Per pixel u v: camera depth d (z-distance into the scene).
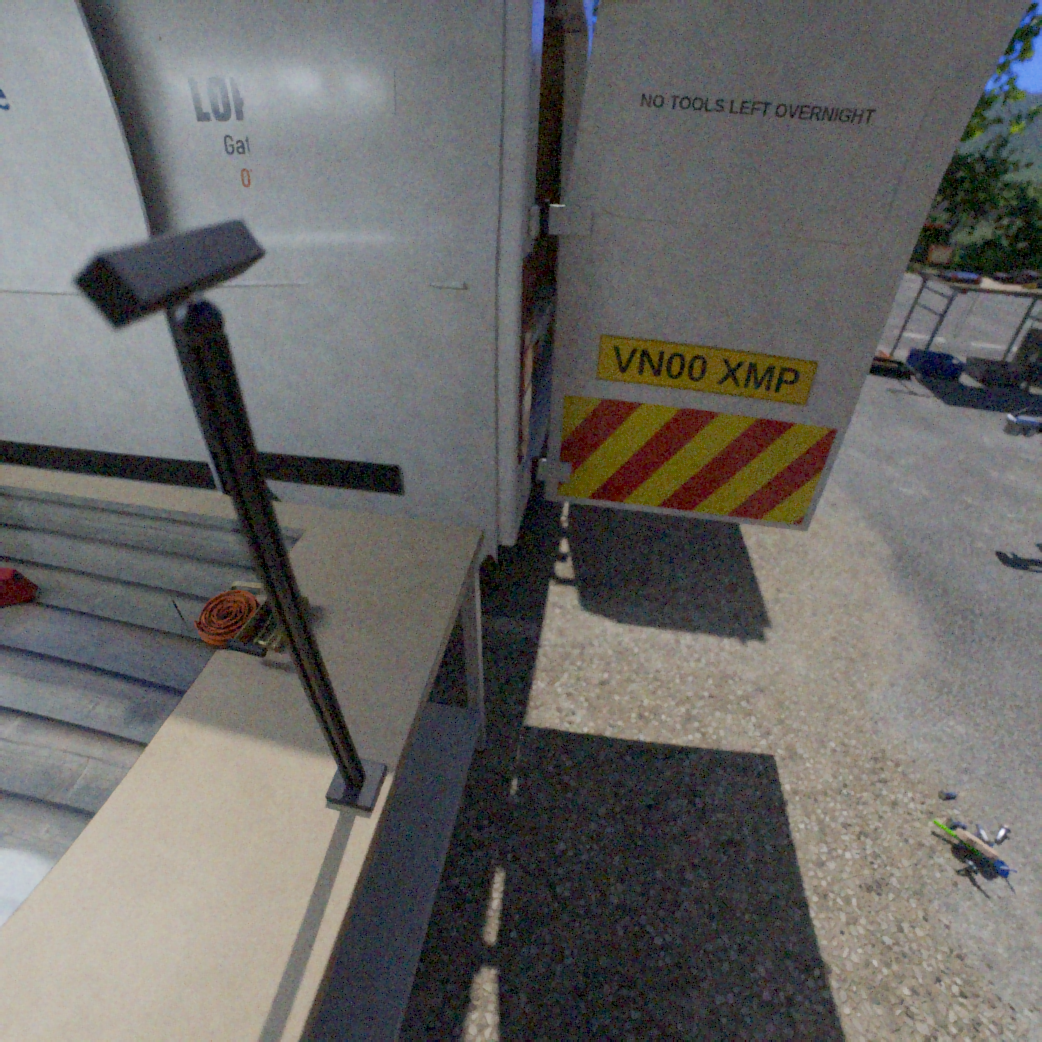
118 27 0.869
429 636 0.808
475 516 1.367
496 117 0.870
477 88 0.847
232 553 0.942
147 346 1.108
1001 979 1.033
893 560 2.196
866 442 3.125
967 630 1.856
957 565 2.175
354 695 0.716
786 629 1.869
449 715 1.316
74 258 1.017
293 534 0.993
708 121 0.906
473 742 1.266
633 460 1.385
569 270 1.129
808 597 2.004
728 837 1.275
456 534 1.009
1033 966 1.054
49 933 0.468
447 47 0.817
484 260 0.992
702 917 1.122
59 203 0.973
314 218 0.990
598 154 0.978
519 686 1.665
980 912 1.122
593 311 1.175
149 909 0.484
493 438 1.223
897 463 2.925
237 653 0.761
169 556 0.928
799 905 1.135
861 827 1.280
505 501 1.338
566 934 1.096
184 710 0.676
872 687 1.652
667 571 2.116
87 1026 0.420
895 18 0.782
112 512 1.032
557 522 2.356
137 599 0.836
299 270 1.035
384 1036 0.787
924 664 1.726
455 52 0.820
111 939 0.464
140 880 0.504
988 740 1.480
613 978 1.026
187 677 0.718
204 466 1.289
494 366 1.117
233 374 0.305
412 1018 0.962
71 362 1.167
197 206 1.006
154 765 0.608
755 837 1.272
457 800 1.138
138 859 0.520
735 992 1.003
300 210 0.985
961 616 1.917
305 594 0.869
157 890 0.498
